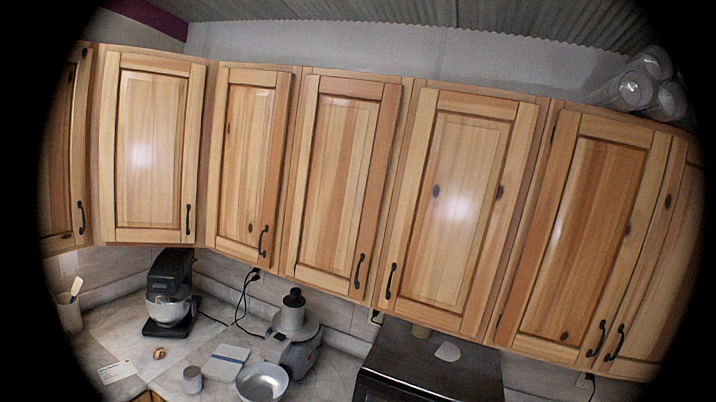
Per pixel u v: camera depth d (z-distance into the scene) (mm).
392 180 911
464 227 844
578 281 765
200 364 1145
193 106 1040
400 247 913
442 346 1125
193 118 1051
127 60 899
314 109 936
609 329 756
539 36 972
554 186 753
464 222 842
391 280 939
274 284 1493
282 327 1163
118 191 999
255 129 1019
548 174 754
